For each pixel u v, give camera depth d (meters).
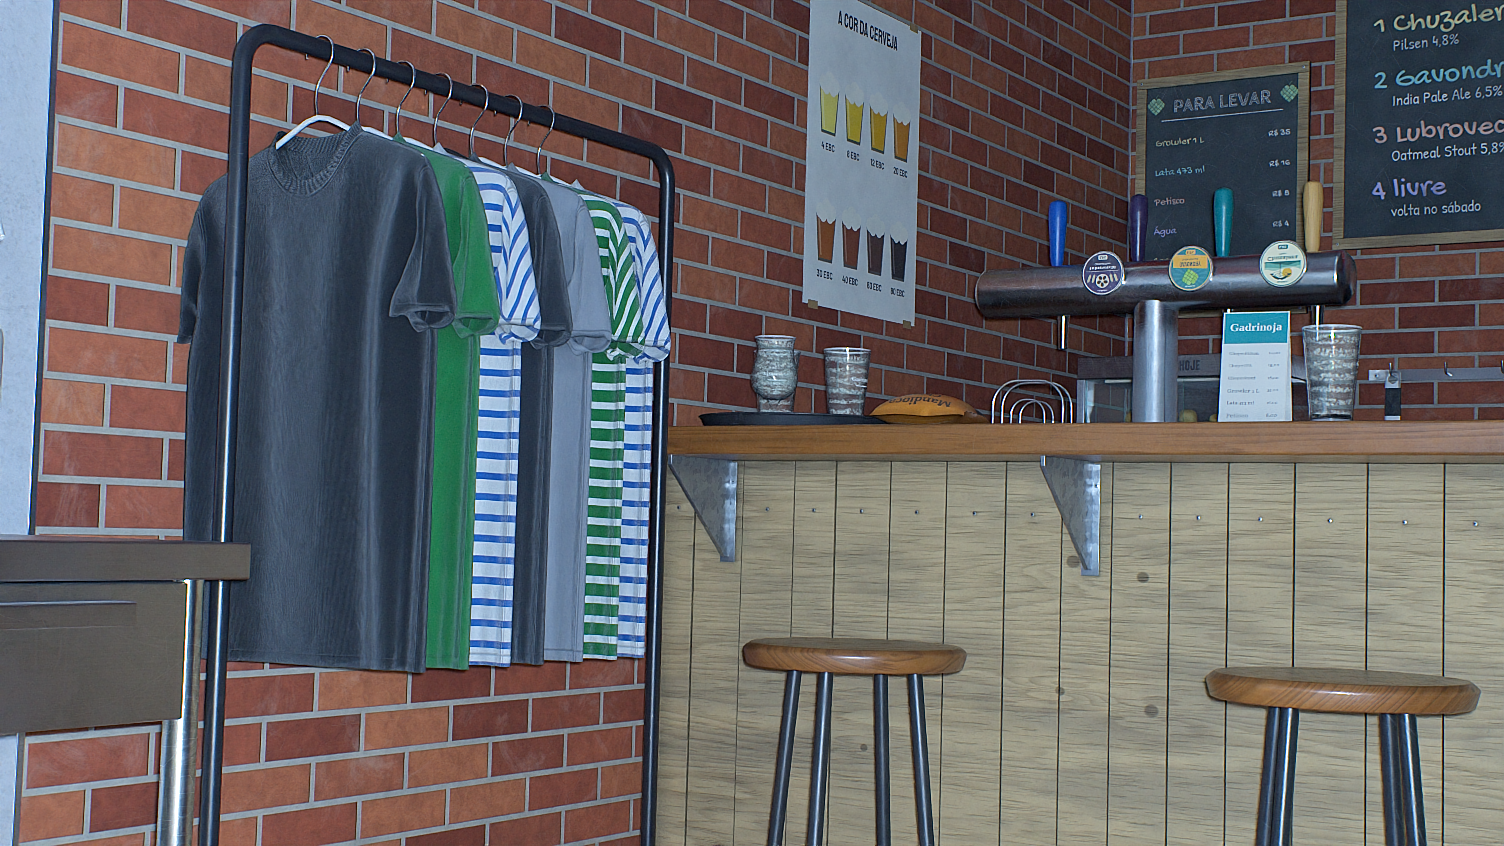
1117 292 3.439
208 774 2.442
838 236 4.291
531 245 2.697
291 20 2.942
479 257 2.543
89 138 2.633
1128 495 3.226
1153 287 3.402
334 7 3.017
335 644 2.523
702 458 3.576
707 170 3.871
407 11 3.153
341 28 3.029
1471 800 2.907
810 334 4.196
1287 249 3.269
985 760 3.340
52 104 2.582
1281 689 2.291
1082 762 3.243
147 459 2.709
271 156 2.634
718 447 3.379
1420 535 2.971
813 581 3.547
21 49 2.546
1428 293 5.218
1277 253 3.278
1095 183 5.499
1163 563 3.186
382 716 3.093
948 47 4.748
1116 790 3.206
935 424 3.154
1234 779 3.102
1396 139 5.274
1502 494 2.909
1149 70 5.689
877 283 4.437
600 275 2.753
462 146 3.261
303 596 2.552
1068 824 3.250
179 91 2.762
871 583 3.483
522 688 3.381
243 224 2.487
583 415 2.750
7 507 2.522
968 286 4.830
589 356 2.756
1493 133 5.138
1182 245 5.583
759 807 3.581
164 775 2.101
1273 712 2.479
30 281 2.554
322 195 2.570
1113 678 3.221
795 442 3.294
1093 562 3.249
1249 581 3.108
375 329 2.504
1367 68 5.328
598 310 2.737
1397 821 2.455
